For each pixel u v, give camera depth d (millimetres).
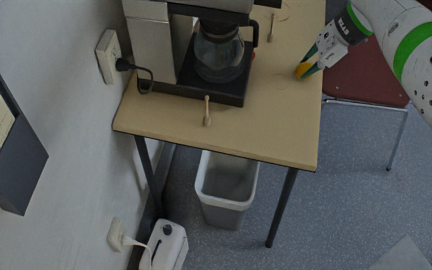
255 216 1754
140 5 897
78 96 883
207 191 1706
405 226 1709
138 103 1141
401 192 1796
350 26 963
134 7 906
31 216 753
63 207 891
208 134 1084
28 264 761
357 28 956
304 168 1046
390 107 1523
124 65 982
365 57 1627
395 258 907
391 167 1866
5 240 670
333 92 1531
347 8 962
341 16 980
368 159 1891
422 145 1927
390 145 1930
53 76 758
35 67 689
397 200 1776
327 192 1807
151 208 1723
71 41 805
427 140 1942
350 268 1622
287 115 1113
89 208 1047
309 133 1081
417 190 1799
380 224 1719
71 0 772
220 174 1857
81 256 1035
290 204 1780
